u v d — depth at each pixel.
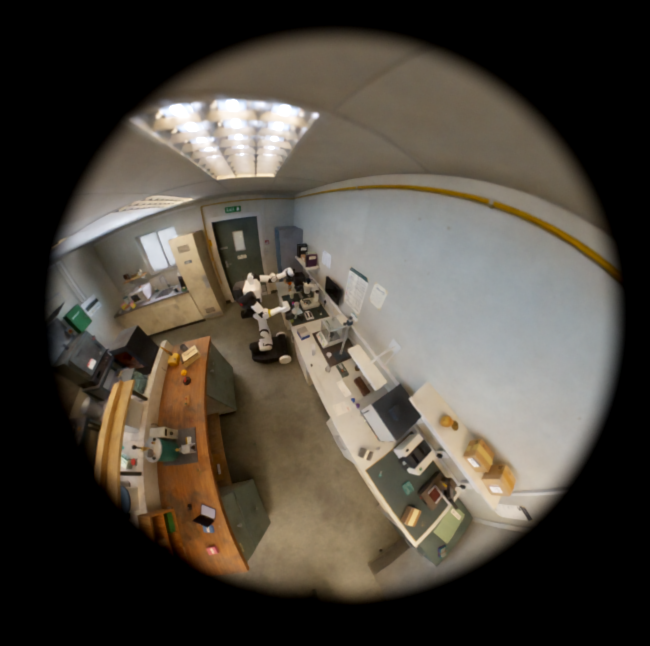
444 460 0.635
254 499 0.598
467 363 0.541
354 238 1.141
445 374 0.670
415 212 0.601
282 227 2.374
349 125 0.231
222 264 2.485
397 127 0.195
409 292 0.814
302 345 1.511
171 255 1.725
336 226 1.329
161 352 0.870
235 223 2.212
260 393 1.728
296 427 1.473
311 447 1.305
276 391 1.802
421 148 0.261
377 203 0.799
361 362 0.971
